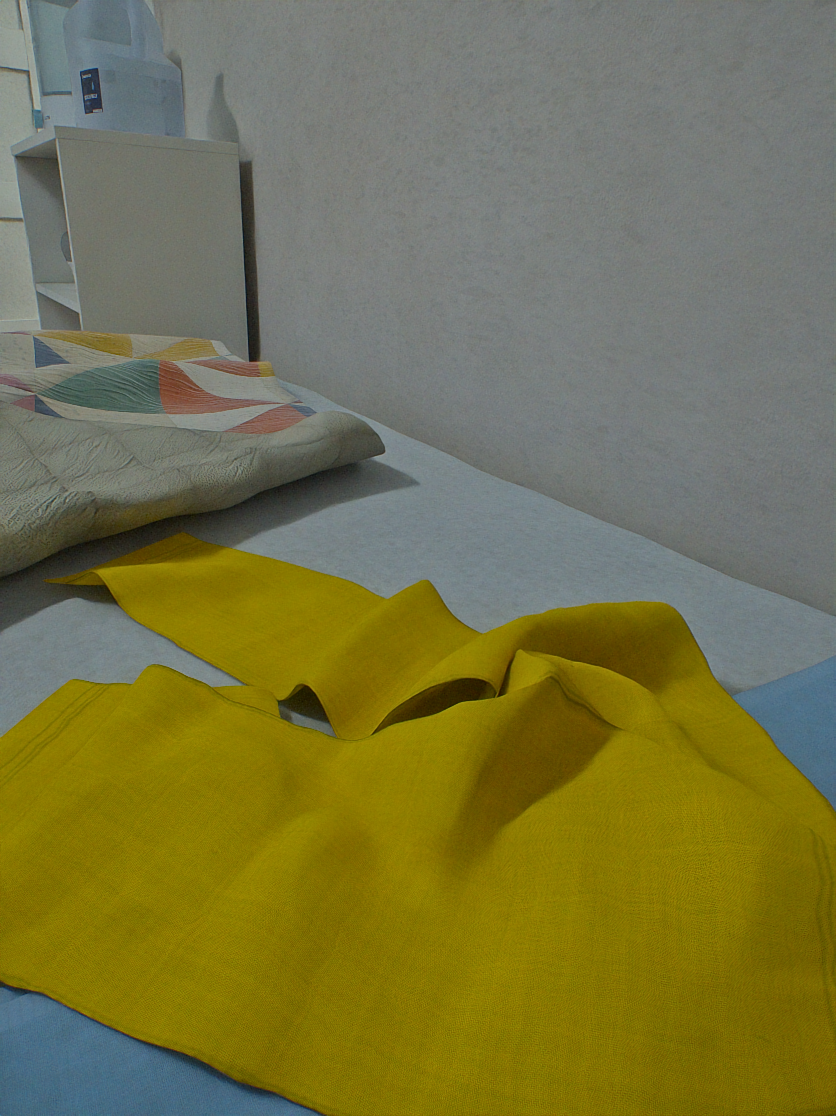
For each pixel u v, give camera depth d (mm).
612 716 307
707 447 644
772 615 465
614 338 707
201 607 438
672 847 244
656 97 622
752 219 573
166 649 395
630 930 218
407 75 895
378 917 233
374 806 277
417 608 413
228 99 1340
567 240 733
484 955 222
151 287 1287
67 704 345
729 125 574
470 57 799
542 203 752
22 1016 204
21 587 455
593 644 345
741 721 338
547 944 216
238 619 431
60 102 1387
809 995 213
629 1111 185
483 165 814
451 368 932
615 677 310
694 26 583
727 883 228
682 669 361
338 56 1013
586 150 693
